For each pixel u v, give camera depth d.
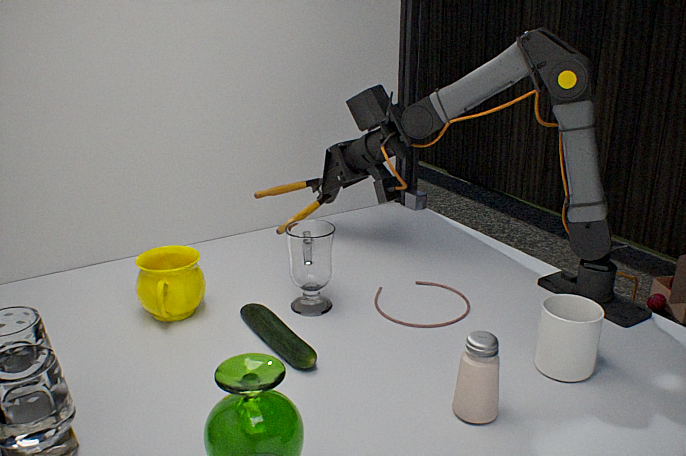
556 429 0.755
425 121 1.061
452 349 0.922
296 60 1.279
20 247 1.111
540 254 3.285
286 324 0.989
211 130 1.232
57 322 0.990
